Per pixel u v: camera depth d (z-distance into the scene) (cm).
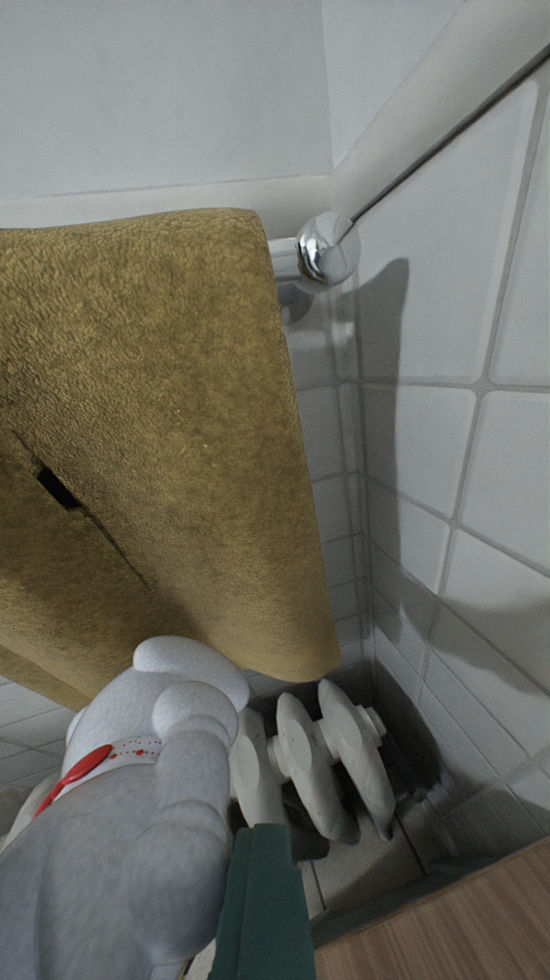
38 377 11.6
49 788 36.5
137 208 15.0
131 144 14.2
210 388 12.9
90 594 18.5
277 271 12.8
